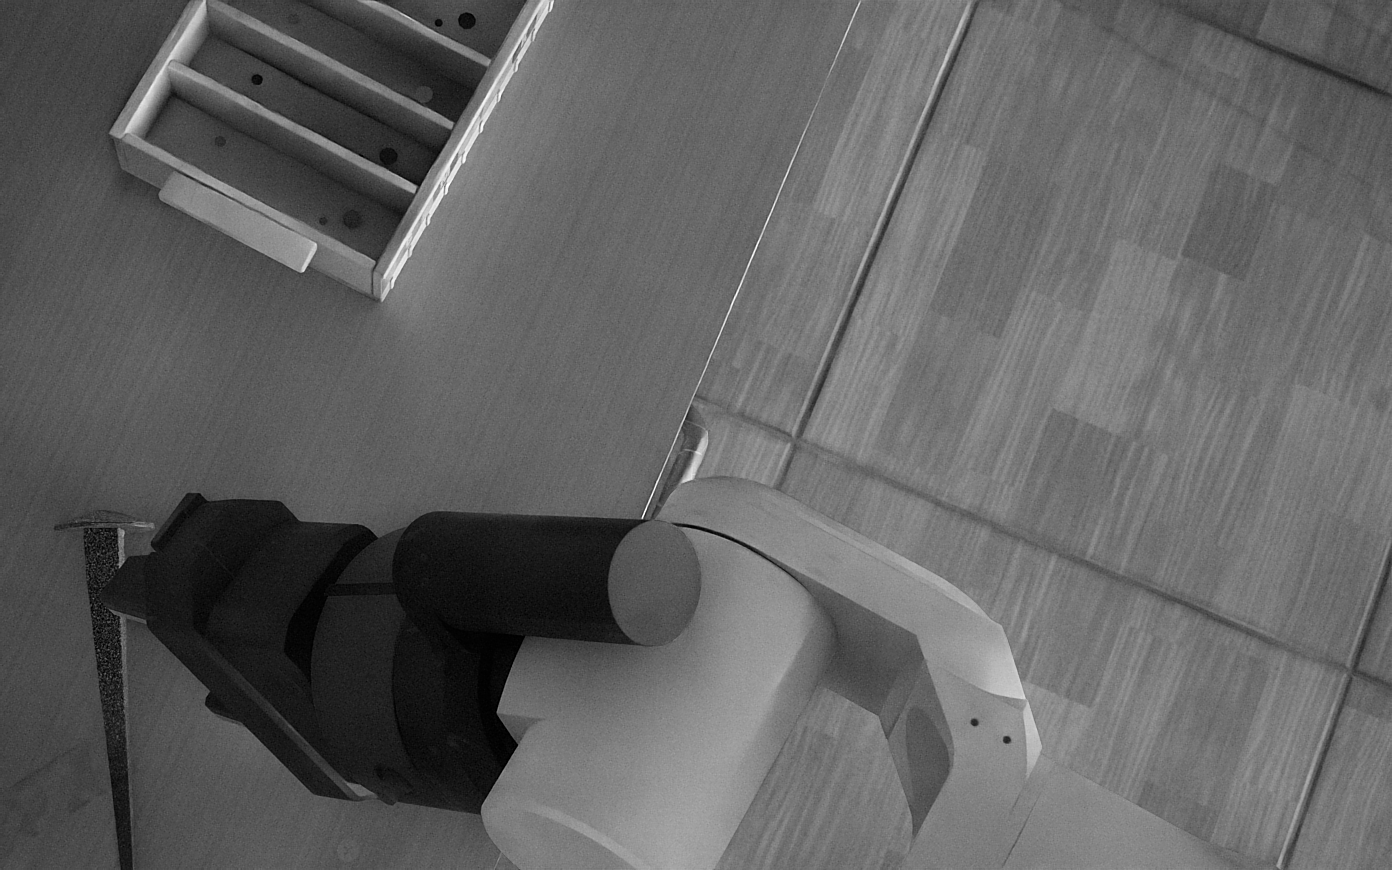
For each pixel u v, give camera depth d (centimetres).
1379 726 202.0
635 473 113.8
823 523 86.6
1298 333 208.6
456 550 86.0
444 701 88.3
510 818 83.8
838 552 86.2
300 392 113.3
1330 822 200.0
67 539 111.1
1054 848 83.0
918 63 211.0
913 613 85.6
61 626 110.2
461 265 115.2
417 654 89.3
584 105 117.3
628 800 82.3
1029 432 204.9
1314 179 211.7
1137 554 203.4
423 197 112.0
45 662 109.8
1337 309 209.3
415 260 115.1
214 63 115.8
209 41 116.0
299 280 114.4
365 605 91.9
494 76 113.4
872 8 211.7
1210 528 204.4
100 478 111.8
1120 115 211.5
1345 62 214.2
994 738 84.2
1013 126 210.5
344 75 113.0
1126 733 200.2
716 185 117.0
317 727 98.1
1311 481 206.0
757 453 202.7
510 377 114.3
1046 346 206.6
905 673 87.3
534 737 84.4
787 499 87.1
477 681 88.3
